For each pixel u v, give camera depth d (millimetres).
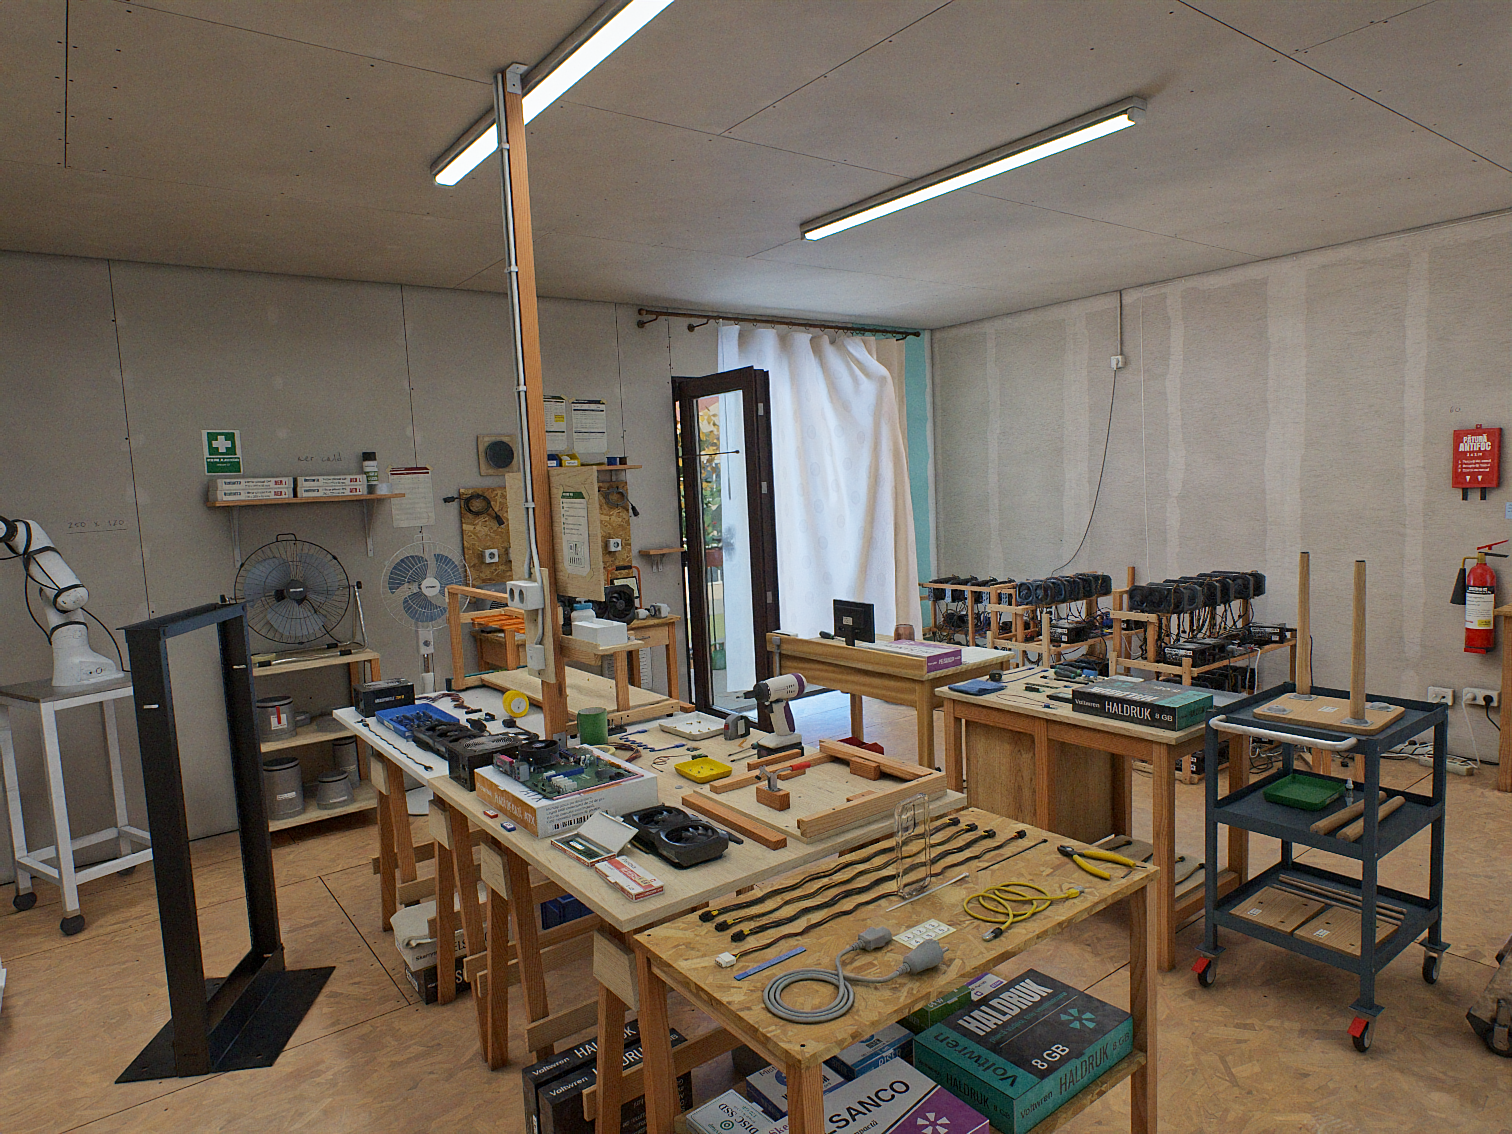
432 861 3805
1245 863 2980
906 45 2273
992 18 2158
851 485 5926
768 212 3639
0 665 3725
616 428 5335
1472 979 2610
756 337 5644
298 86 2339
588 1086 1994
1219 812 2574
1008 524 6469
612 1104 1875
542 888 2879
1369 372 4617
